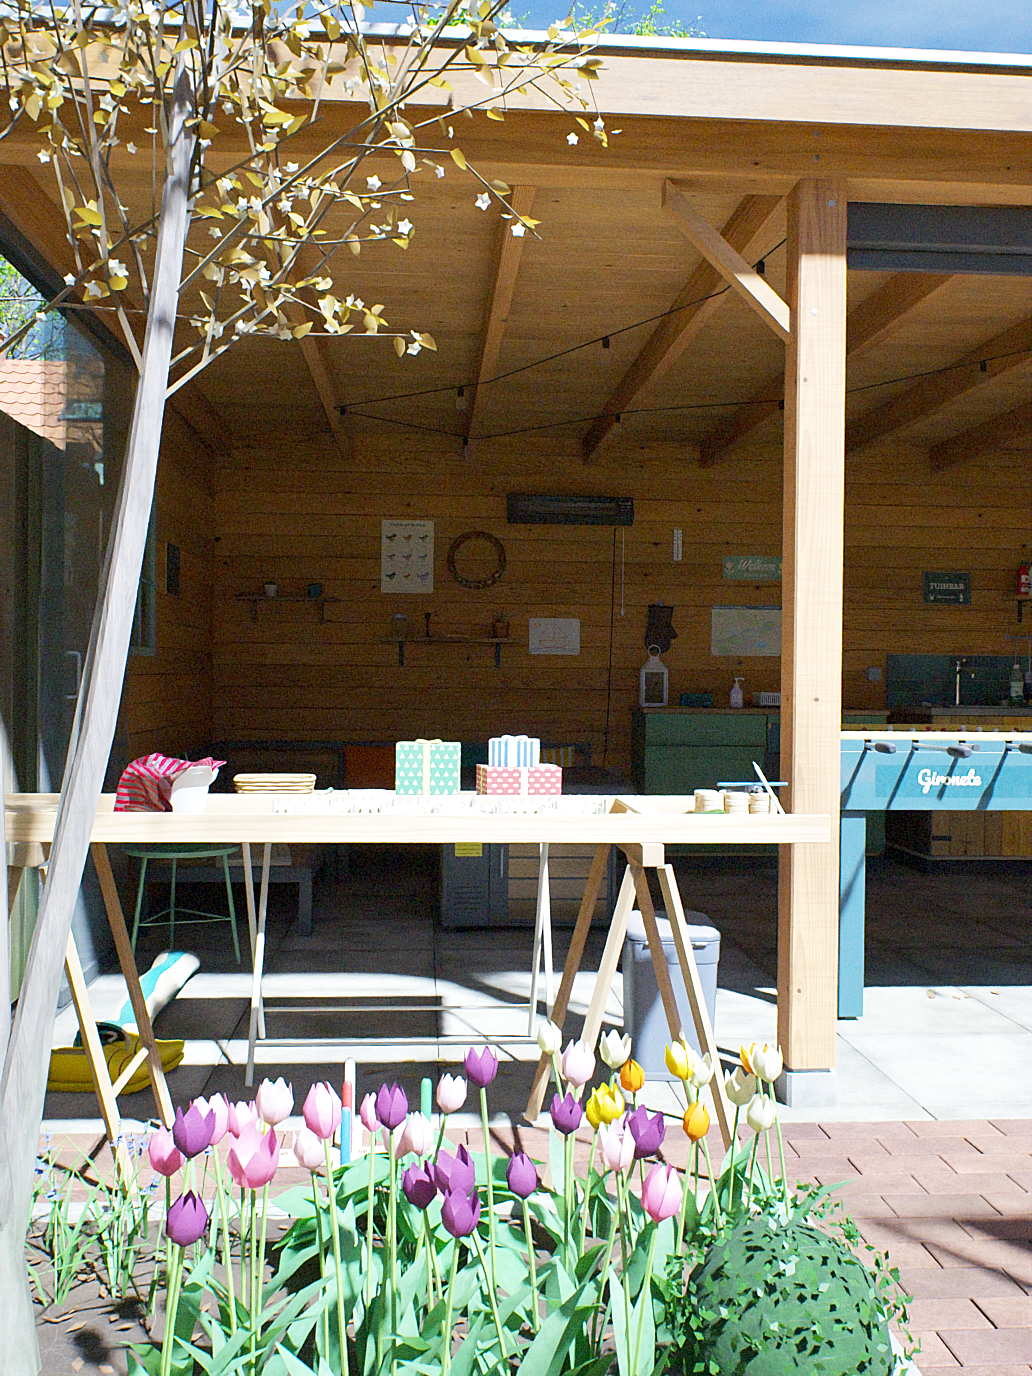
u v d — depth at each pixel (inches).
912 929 208.98
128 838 97.24
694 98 113.30
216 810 112.94
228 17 78.68
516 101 112.12
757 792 111.42
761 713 270.37
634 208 145.95
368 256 163.60
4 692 146.85
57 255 147.39
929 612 291.94
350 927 205.41
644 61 112.95
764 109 113.78
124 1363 73.07
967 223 127.14
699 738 269.89
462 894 201.22
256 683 280.63
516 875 201.60
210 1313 79.50
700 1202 95.56
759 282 121.81
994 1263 89.10
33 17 108.51
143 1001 112.59
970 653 292.73
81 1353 74.10
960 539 292.38
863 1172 105.37
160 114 71.26
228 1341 63.28
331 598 275.88
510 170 119.91
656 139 119.78
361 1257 74.27
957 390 212.73
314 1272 84.53
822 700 121.33
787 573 123.76
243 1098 122.03
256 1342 64.34
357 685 282.29
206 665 271.07
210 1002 157.55
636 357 213.51
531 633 285.06
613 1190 101.09
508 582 284.75
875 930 207.77
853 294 177.40
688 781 269.85
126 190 142.14
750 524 288.68
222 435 267.45
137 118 116.19
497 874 201.54
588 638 286.09
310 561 281.34
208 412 250.07
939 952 191.42
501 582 284.61
